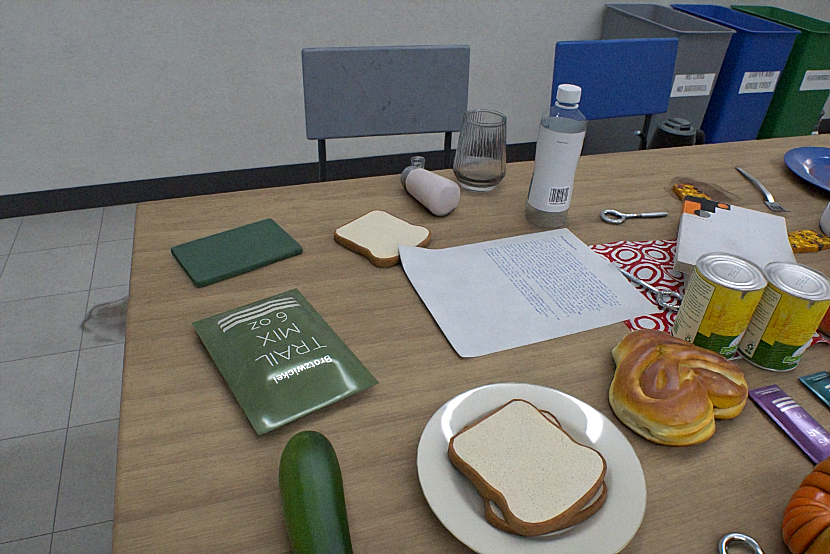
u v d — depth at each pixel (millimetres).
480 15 2473
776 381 650
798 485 535
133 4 2049
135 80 2189
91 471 1380
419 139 2705
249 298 732
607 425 563
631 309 746
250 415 566
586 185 1036
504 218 925
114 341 1754
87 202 2377
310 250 827
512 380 636
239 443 552
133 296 725
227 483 516
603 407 609
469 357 663
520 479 496
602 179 1059
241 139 2445
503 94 2712
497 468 504
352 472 532
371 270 794
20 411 1515
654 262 825
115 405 1551
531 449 523
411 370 642
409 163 2753
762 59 2400
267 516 491
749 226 846
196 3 2113
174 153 2387
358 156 2656
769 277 638
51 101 2133
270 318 649
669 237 901
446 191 897
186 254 789
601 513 491
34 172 2249
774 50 2393
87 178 2328
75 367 1657
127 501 495
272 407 564
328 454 488
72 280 1991
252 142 2467
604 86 1672
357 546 473
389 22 2372
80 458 1408
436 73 1496
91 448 1434
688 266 759
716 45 2287
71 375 1631
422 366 648
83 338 1758
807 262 861
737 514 509
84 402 1554
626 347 636
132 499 497
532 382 635
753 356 666
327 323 682
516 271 806
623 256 845
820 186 1033
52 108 2147
